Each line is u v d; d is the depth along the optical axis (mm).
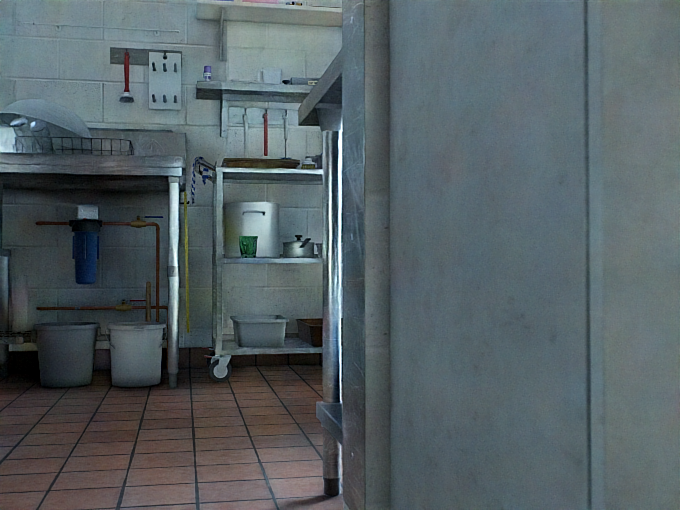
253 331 3453
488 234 691
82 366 3319
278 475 1902
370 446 1024
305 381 3443
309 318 4032
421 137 887
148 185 3749
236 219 3537
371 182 1031
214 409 2776
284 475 1902
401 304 967
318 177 3761
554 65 569
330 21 3988
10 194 3767
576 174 537
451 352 786
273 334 3471
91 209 3832
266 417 2629
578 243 534
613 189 509
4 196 3761
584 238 526
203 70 3953
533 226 603
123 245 3862
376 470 1025
